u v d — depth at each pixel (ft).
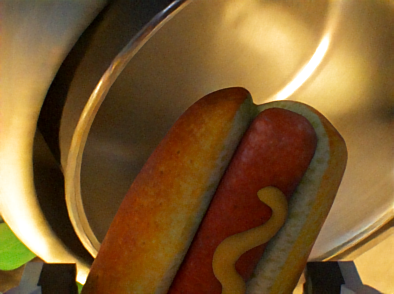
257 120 0.760
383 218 1.768
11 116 1.284
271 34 1.895
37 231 1.437
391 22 1.788
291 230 0.800
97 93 1.244
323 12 1.918
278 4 1.849
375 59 1.854
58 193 1.808
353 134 1.875
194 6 1.758
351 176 1.838
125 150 1.921
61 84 1.390
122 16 1.296
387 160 1.801
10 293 0.822
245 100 0.785
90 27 1.345
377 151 1.823
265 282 0.818
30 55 1.240
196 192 0.771
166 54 1.807
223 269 0.782
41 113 1.503
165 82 1.855
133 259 0.820
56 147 1.459
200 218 0.786
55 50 1.226
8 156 1.324
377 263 2.508
